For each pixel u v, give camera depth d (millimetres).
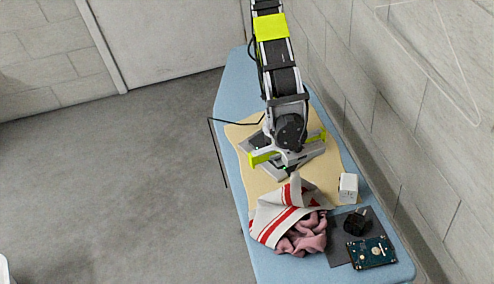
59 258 2121
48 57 2639
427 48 896
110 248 2123
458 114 851
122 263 2058
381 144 1278
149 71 2896
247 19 2785
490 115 758
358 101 1371
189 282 1949
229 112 1402
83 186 2420
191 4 2631
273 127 825
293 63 824
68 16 2490
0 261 1866
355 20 1225
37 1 2393
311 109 1364
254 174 1210
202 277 1957
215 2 2662
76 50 2654
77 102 2923
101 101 2925
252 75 1521
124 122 2751
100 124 2765
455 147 893
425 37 892
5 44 2518
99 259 2088
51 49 2607
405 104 1059
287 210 1068
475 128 810
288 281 985
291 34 2009
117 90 2935
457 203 947
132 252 2091
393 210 1331
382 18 1063
